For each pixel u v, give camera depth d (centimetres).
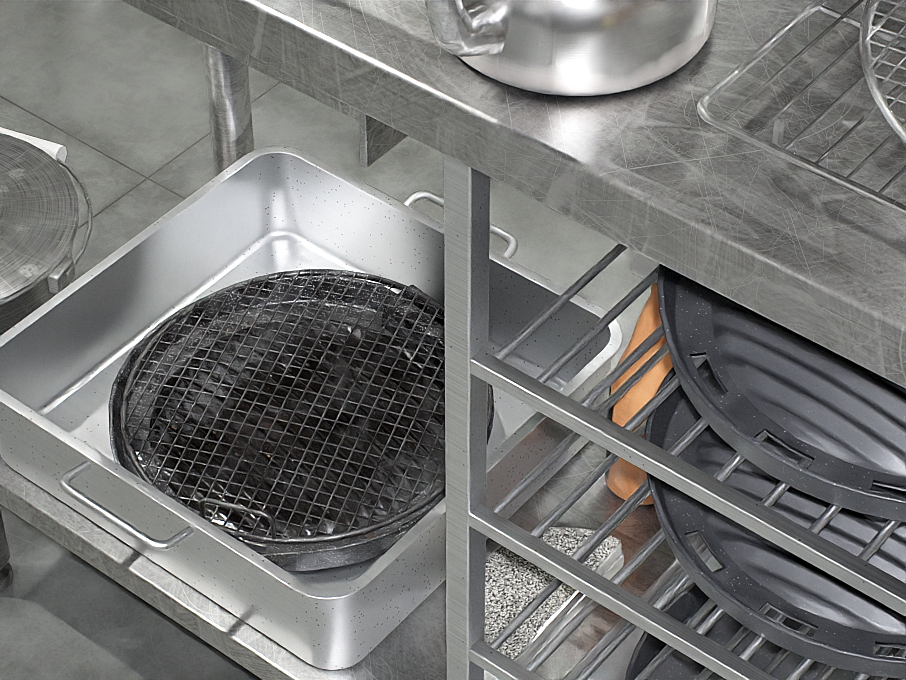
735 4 126.2
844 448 131.2
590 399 136.0
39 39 266.9
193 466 188.4
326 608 170.1
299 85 145.3
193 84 260.8
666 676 172.5
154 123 255.7
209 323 201.6
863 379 133.3
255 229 209.7
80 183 216.7
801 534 128.3
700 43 121.6
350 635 173.0
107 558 184.5
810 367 135.0
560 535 182.2
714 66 122.2
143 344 196.8
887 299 109.1
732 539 144.6
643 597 179.1
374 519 181.3
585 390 187.3
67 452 182.0
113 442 189.5
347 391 193.0
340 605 170.1
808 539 128.0
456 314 136.6
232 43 129.5
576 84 118.9
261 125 255.4
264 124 255.6
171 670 200.9
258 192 207.3
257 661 177.5
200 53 264.9
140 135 254.2
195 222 201.5
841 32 124.3
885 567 141.8
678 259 115.5
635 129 118.3
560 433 187.1
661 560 183.8
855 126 114.7
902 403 132.0
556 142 117.6
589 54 117.6
